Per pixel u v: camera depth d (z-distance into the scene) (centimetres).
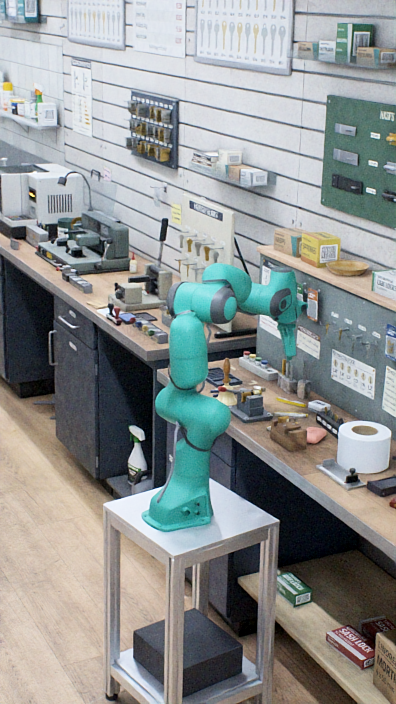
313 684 367.7
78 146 623.3
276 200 434.2
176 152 506.3
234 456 367.8
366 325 352.9
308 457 332.7
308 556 395.3
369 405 356.9
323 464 324.0
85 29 589.3
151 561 442.7
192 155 494.2
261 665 343.7
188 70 487.6
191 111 489.8
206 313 310.3
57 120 649.4
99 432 485.1
